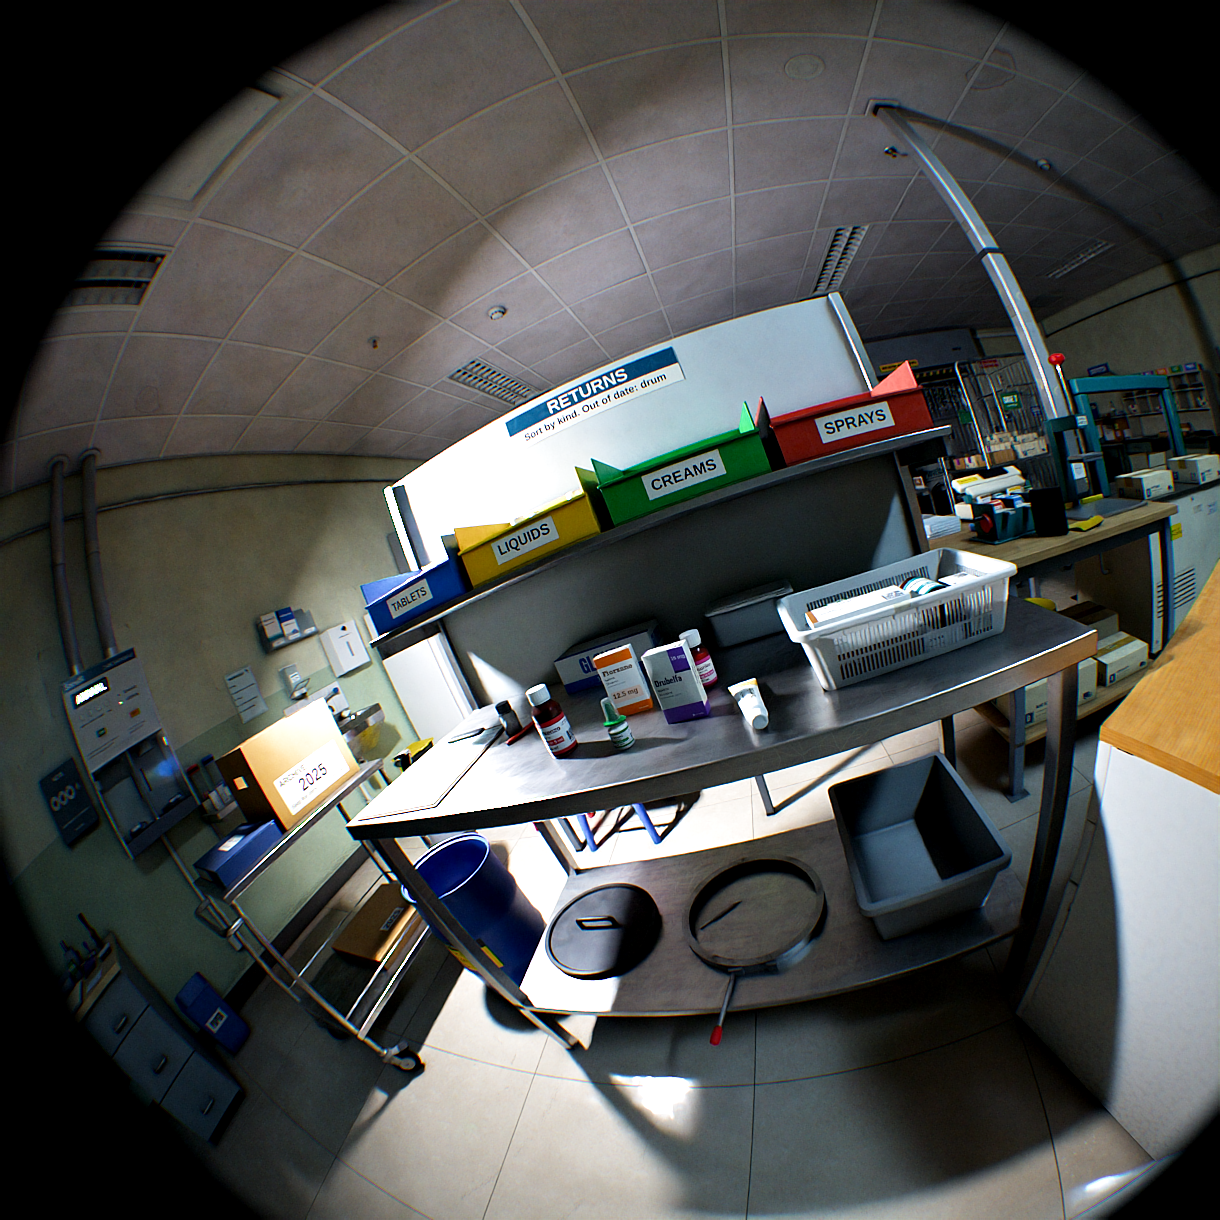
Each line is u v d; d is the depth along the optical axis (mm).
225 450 1597
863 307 3508
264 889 1404
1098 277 2079
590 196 1312
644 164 1161
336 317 1322
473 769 704
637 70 544
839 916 799
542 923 1169
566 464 918
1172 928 200
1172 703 279
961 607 469
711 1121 577
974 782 1292
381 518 3208
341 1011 759
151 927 608
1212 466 777
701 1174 441
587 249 1773
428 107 431
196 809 1177
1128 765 296
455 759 773
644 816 1660
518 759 681
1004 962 670
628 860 1636
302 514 2343
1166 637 898
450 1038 901
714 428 861
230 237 413
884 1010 719
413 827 584
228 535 1694
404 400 2578
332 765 1096
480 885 1005
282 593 2108
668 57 486
